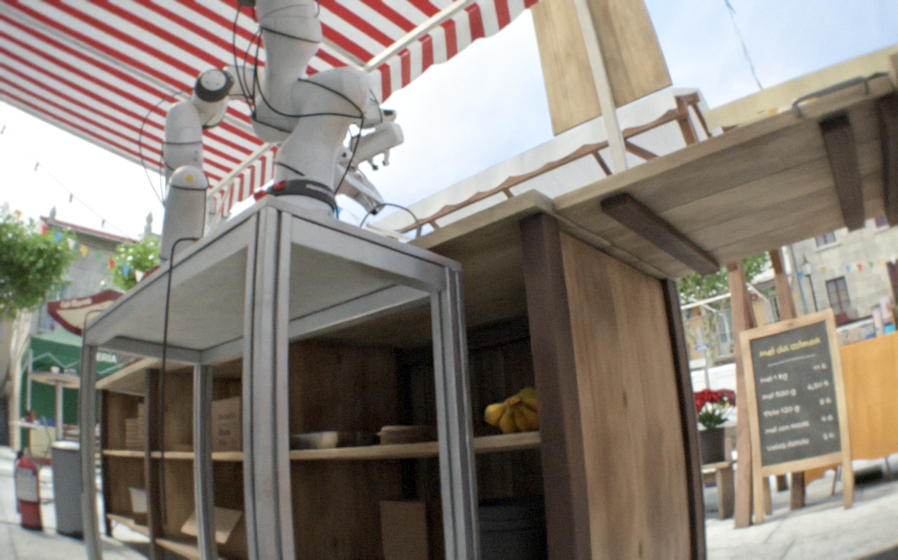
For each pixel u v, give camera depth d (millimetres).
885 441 2072
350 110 996
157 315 1117
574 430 827
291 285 983
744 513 2169
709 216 982
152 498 1929
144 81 2574
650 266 1237
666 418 1158
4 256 11487
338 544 1525
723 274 17828
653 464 1056
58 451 2265
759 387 2343
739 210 960
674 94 3077
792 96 2491
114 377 2396
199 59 2492
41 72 2353
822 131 663
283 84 1005
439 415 886
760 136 713
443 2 2237
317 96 974
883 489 1971
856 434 2201
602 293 1055
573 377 862
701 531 1152
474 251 1081
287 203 707
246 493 592
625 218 924
